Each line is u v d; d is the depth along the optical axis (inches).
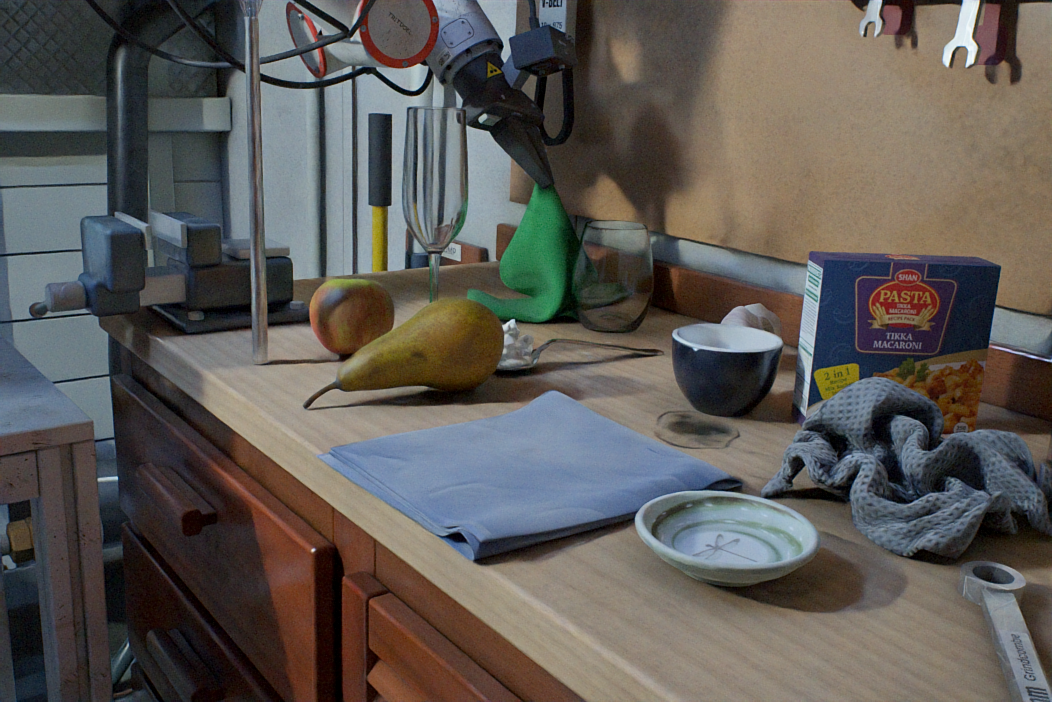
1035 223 32.19
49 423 29.94
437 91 59.42
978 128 33.28
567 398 30.68
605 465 26.90
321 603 29.34
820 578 21.77
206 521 34.63
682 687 17.70
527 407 30.64
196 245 38.43
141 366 42.65
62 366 82.46
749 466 27.85
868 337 30.11
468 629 24.09
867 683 18.05
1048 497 24.82
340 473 26.16
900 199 35.84
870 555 22.92
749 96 40.58
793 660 18.66
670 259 46.02
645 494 24.77
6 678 46.15
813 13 37.74
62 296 36.97
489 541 21.65
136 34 75.38
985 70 32.86
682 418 31.43
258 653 33.29
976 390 30.64
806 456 24.81
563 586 20.99
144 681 45.91
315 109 70.27
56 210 80.49
